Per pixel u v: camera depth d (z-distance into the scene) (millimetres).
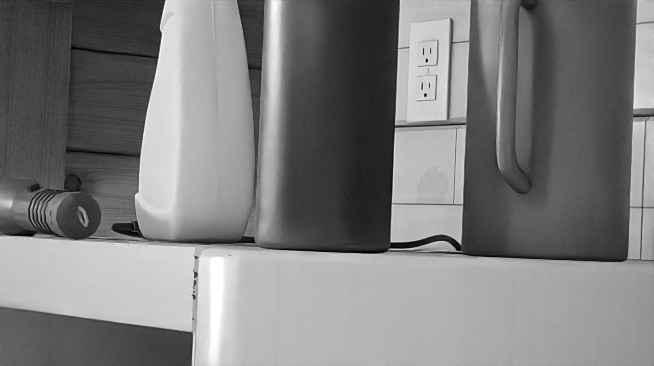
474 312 1083
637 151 1641
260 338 985
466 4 1856
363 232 1080
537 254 1203
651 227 1620
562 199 1202
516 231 1208
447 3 1882
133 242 1200
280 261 993
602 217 1212
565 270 1131
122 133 2998
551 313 1123
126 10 3002
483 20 1239
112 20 2986
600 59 1212
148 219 1323
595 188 1209
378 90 1088
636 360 1171
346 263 1022
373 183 1086
